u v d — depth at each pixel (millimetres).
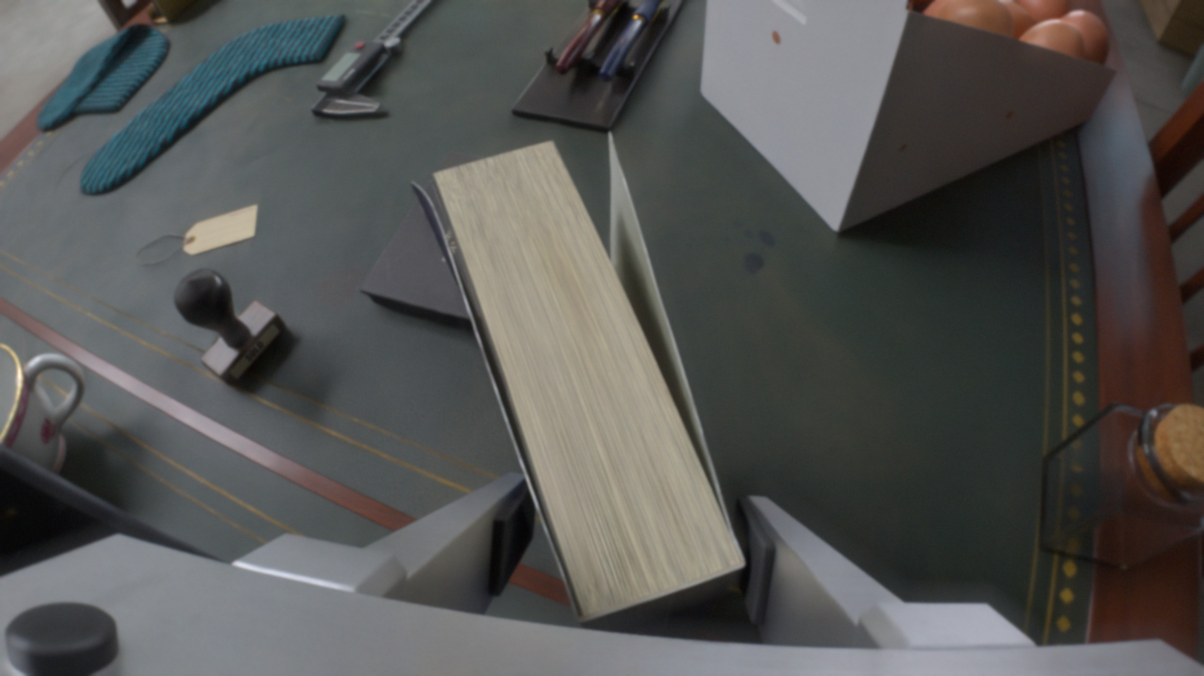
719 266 358
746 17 349
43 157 484
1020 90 332
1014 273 343
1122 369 303
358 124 450
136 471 312
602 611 100
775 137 380
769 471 293
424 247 359
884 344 324
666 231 374
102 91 518
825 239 364
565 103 434
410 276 349
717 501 112
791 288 347
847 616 60
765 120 381
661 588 102
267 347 348
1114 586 244
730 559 103
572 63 438
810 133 345
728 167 399
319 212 404
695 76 452
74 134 496
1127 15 1849
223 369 324
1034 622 242
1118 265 340
